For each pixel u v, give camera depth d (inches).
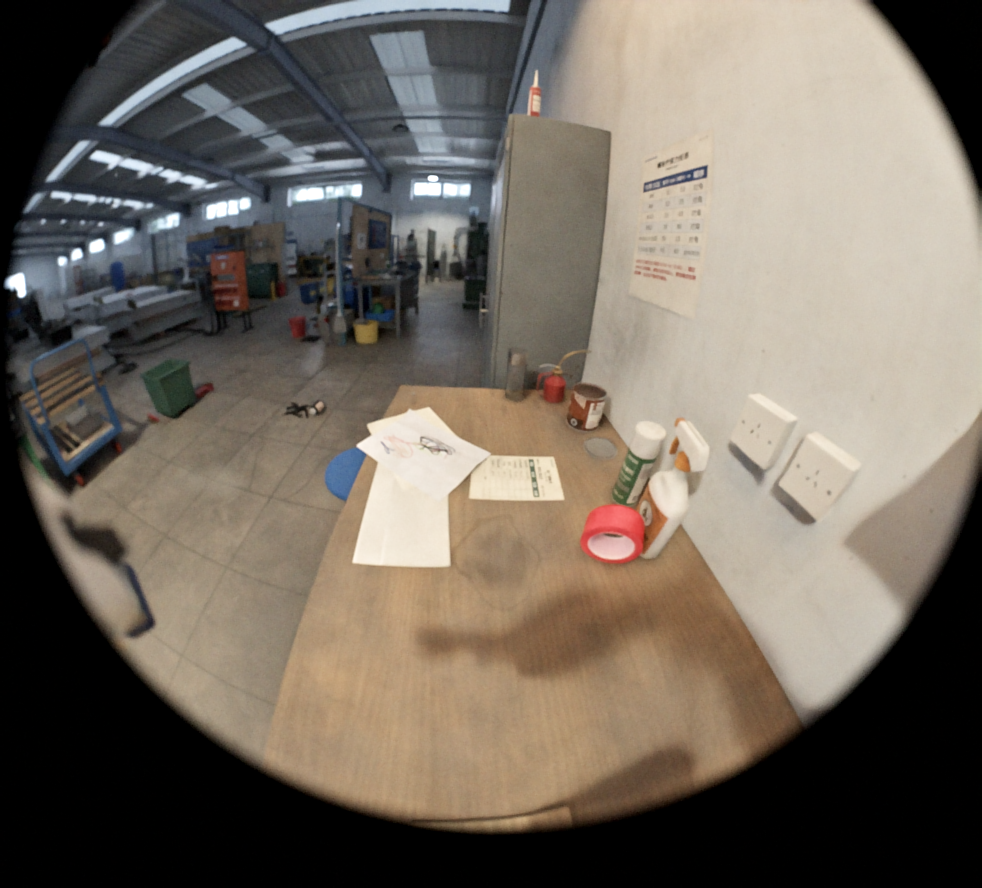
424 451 26.90
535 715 6.40
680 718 4.60
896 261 4.93
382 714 5.56
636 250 29.75
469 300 241.24
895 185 4.06
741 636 8.15
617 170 33.04
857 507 5.62
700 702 5.11
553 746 4.59
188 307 137.77
